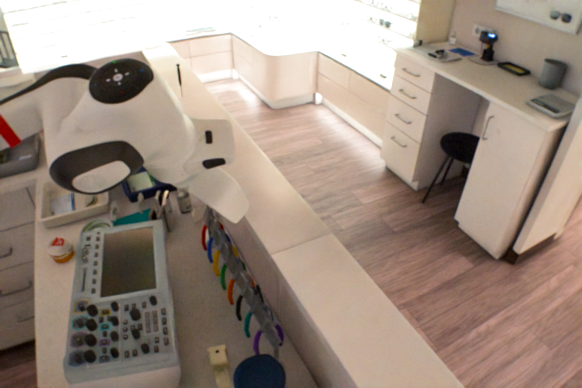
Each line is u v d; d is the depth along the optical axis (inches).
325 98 142.92
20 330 62.78
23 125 18.90
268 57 133.13
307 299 24.91
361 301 24.77
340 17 135.34
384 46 110.40
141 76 16.03
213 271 37.77
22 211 51.97
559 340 69.10
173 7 144.74
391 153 108.75
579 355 66.21
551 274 82.72
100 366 24.46
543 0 75.74
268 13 139.02
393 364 21.21
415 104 94.58
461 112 97.81
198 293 35.62
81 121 16.14
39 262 37.89
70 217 42.37
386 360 21.42
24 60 134.10
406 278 82.93
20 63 133.20
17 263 55.84
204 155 20.59
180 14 152.65
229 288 32.31
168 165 19.78
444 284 81.42
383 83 112.50
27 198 51.35
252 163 37.20
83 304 28.73
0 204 49.81
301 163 117.71
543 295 78.08
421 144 97.44
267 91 141.25
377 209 101.16
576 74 74.78
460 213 90.65
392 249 89.83
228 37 158.29
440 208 101.60
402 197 105.20
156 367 25.45
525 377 63.53
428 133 96.23
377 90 114.74
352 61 127.24
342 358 21.58
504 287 80.27
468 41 98.03
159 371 25.85
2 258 54.16
